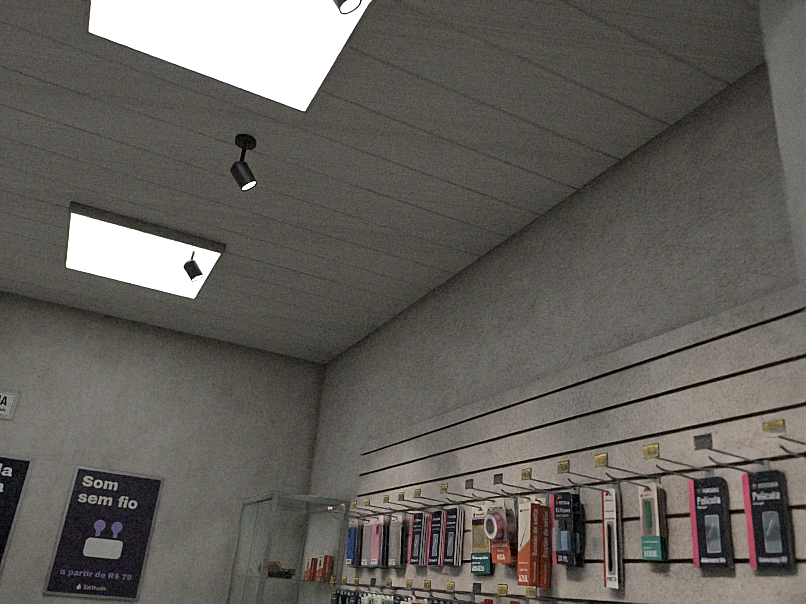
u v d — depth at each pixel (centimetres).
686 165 191.0
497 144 215.8
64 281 351.7
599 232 218.9
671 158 197.2
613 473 184.9
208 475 390.1
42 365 370.0
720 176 178.8
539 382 225.1
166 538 370.6
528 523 199.9
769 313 153.5
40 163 249.6
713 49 172.5
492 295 270.4
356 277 316.1
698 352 168.9
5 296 372.4
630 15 165.1
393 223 267.3
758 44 169.8
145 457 378.4
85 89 208.6
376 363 363.1
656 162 202.5
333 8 165.4
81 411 371.4
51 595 340.1
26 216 288.9
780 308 151.3
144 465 377.0
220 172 244.6
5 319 368.9
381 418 339.4
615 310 202.9
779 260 156.6
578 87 189.2
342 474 368.2
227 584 376.9
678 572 158.5
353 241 284.0
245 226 280.1
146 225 283.7
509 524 213.1
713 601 148.6
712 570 150.6
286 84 191.9
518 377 240.1
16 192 270.9
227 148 230.6
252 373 419.6
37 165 251.0
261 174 243.4
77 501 356.7
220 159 237.0
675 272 184.9
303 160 233.2
